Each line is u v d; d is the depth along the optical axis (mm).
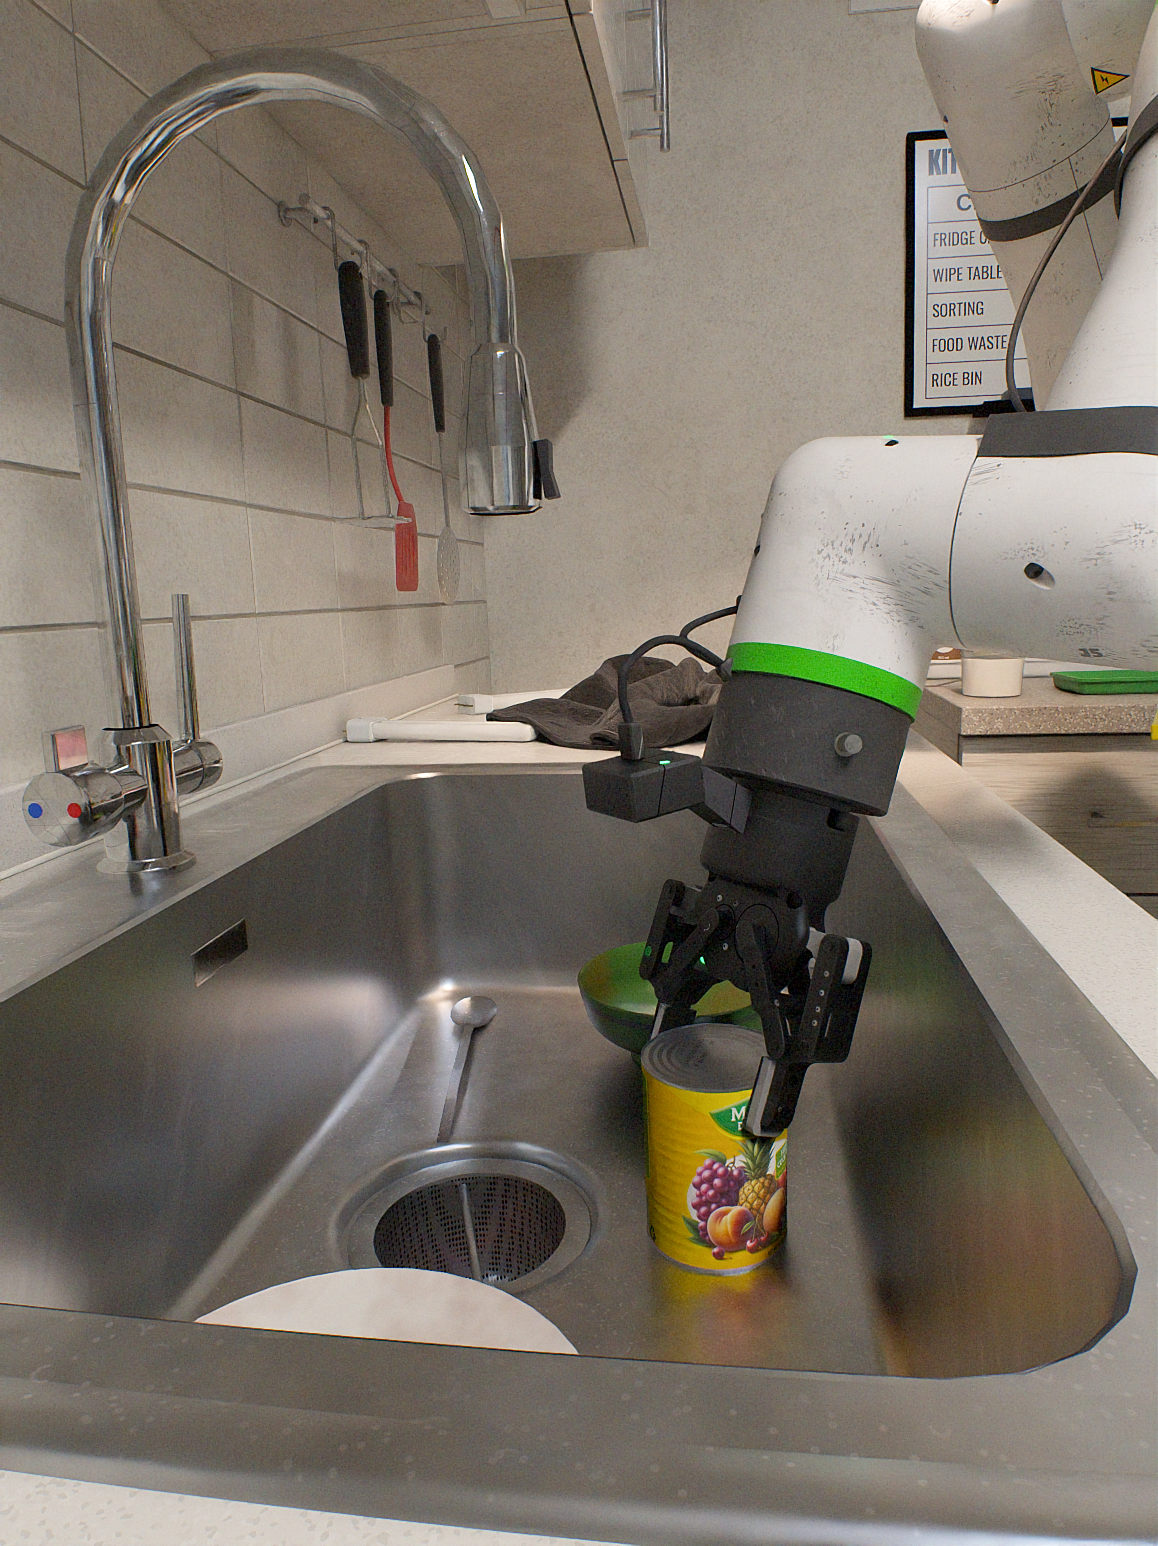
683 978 540
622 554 1747
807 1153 599
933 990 422
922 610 471
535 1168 616
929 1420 173
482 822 849
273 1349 196
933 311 1596
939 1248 388
